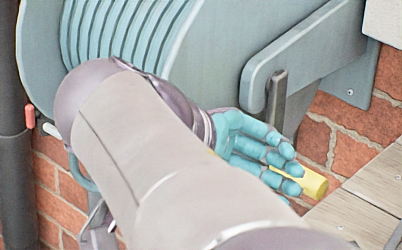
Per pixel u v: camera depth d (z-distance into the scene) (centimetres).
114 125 58.0
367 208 92.4
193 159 49.2
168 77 86.6
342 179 125.3
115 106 60.4
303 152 128.1
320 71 104.5
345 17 103.7
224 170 46.5
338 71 115.7
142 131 55.2
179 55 86.5
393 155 99.4
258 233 37.9
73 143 64.4
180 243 41.5
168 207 44.4
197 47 88.1
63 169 172.4
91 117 61.5
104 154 56.5
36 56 101.2
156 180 48.1
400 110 113.6
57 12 100.8
